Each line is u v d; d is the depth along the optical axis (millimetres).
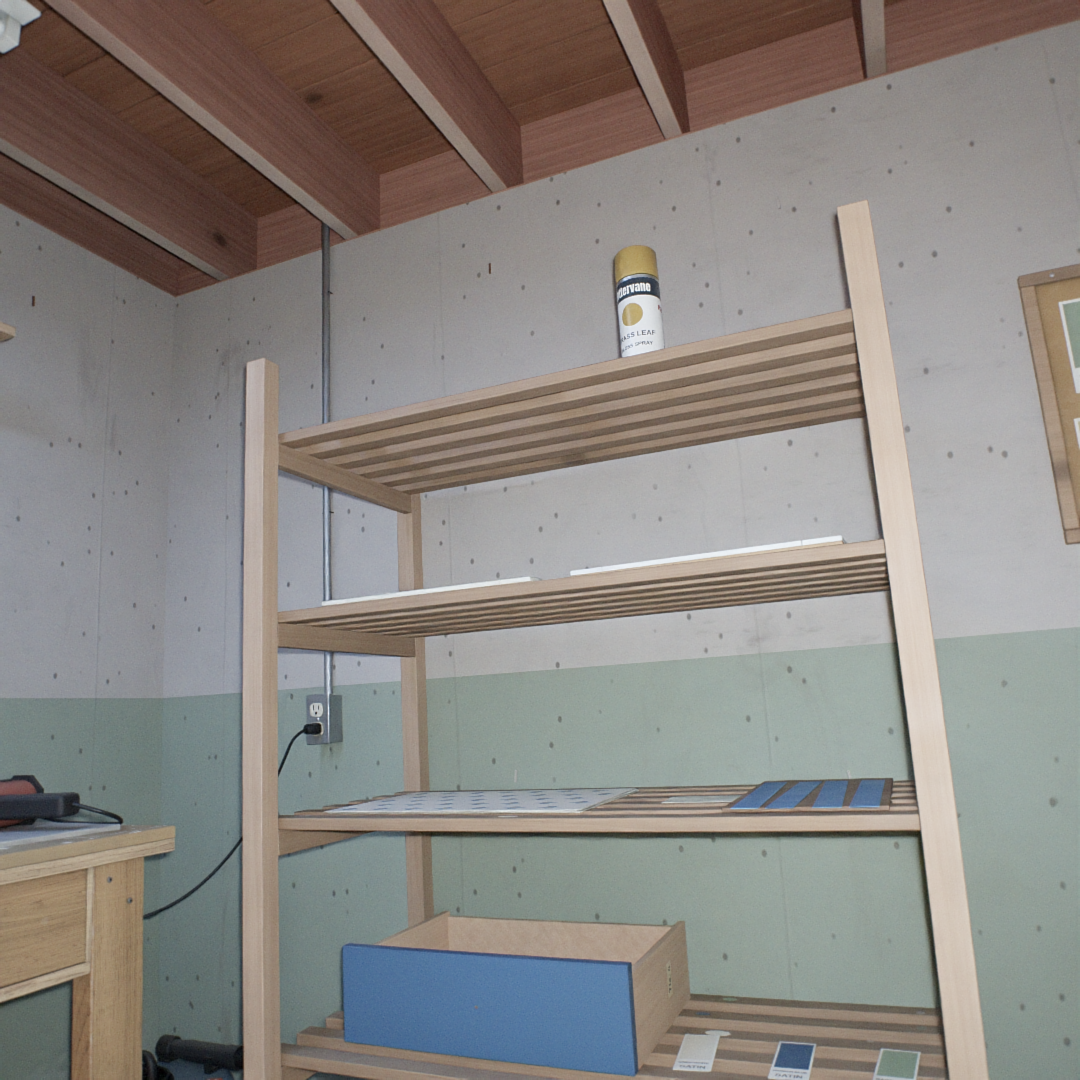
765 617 1500
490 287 1839
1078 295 1366
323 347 1975
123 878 1197
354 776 1787
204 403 2131
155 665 2028
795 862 1417
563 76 1901
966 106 1493
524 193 1842
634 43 1511
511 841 1625
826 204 1569
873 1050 1127
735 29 1787
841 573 1170
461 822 1177
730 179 1654
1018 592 1346
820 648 1455
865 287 1026
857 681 1422
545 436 1471
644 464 1635
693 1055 1149
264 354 2074
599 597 1306
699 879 1475
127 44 1446
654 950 1243
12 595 1712
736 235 1631
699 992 1445
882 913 1352
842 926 1372
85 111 1848
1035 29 1607
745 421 1434
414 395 1875
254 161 1774
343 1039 1282
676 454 1612
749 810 1061
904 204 1512
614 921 1522
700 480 1586
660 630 1572
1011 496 1371
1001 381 1403
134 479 2040
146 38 1490
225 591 2007
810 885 1402
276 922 1260
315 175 1936
